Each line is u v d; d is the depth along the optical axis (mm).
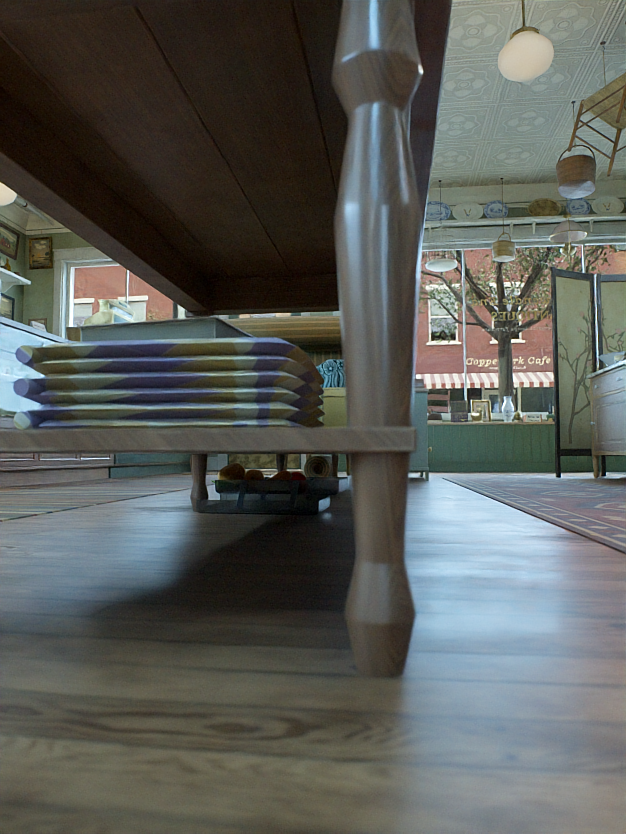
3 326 3415
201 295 1808
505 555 1044
